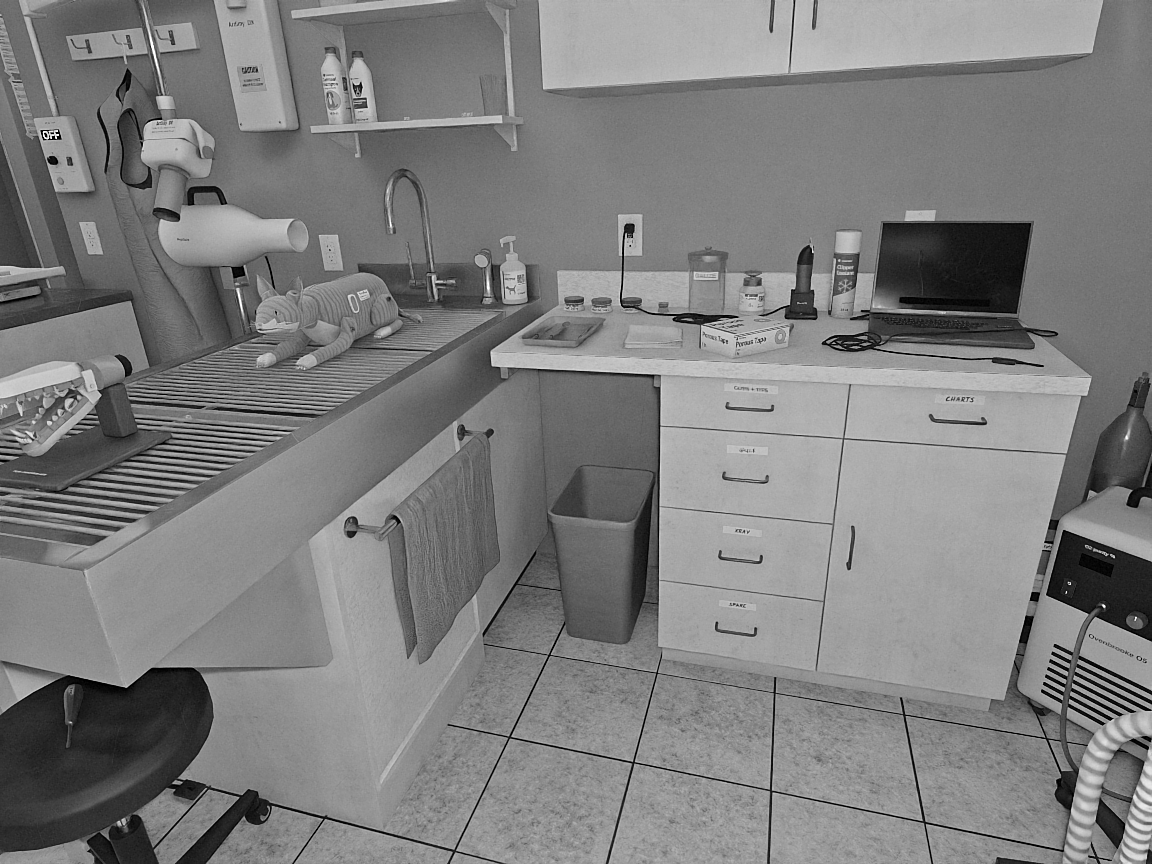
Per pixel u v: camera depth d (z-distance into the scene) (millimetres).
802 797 1522
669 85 1612
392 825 1493
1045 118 1616
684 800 1524
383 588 1428
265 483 1025
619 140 1895
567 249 2050
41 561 782
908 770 1575
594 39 1539
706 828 1460
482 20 1878
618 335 1725
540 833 1463
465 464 1477
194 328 2431
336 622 1281
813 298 1799
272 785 1537
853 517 1557
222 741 1526
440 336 1726
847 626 1665
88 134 2364
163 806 1559
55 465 1013
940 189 1728
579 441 2280
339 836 1474
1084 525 1475
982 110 1644
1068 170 1641
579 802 1529
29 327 2209
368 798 1457
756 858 1394
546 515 2404
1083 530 1474
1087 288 1720
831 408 1480
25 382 956
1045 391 1333
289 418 1205
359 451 1252
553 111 1915
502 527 2012
